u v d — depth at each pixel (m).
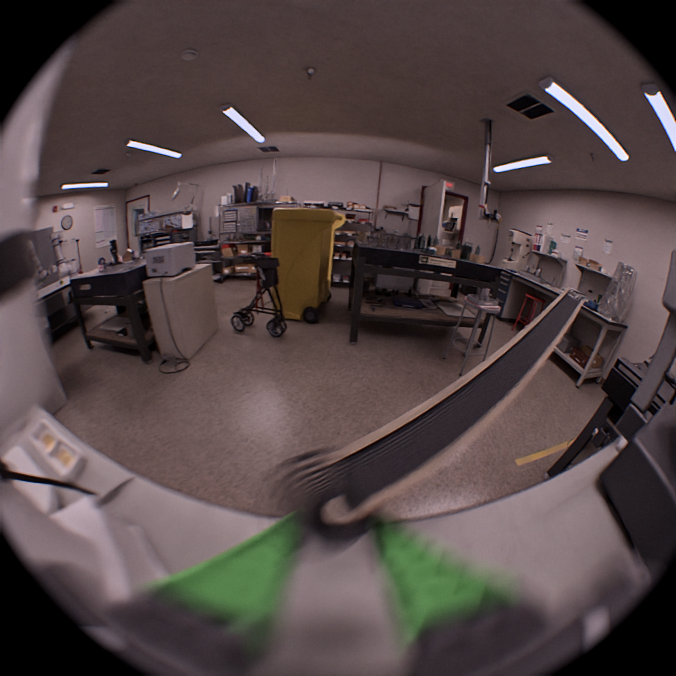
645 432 0.116
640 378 0.416
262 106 1.576
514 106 0.950
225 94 1.189
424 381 1.836
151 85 0.626
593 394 1.556
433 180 3.844
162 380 1.467
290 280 2.530
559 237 2.466
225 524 0.171
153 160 2.307
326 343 2.297
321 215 2.156
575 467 0.217
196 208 3.893
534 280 2.635
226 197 3.432
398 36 0.583
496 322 3.305
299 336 2.382
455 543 0.166
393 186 3.925
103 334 1.522
